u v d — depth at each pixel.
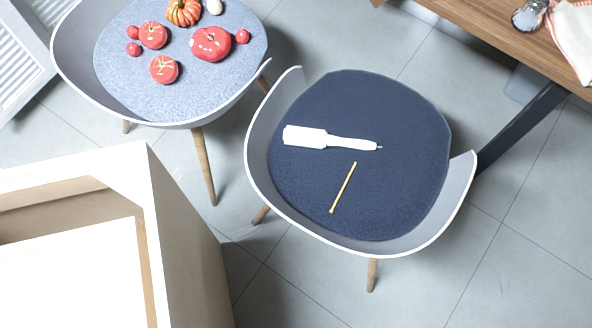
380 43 1.865
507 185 1.647
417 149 1.153
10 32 1.420
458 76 1.810
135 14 1.301
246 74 1.232
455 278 1.528
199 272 0.995
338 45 1.861
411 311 1.490
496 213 1.609
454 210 1.012
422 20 1.907
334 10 1.924
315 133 1.116
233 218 1.598
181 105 1.196
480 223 1.596
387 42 1.867
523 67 1.602
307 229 0.932
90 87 1.151
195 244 1.024
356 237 1.075
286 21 1.903
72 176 0.745
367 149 1.134
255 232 1.581
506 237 1.579
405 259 1.550
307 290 1.512
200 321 0.882
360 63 1.831
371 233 1.076
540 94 1.151
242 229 1.584
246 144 1.048
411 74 1.813
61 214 0.929
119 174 0.727
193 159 1.678
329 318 1.481
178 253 0.812
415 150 1.152
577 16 0.964
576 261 1.549
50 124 1.727
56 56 1.110
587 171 1.667
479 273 1.534
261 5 1.932
